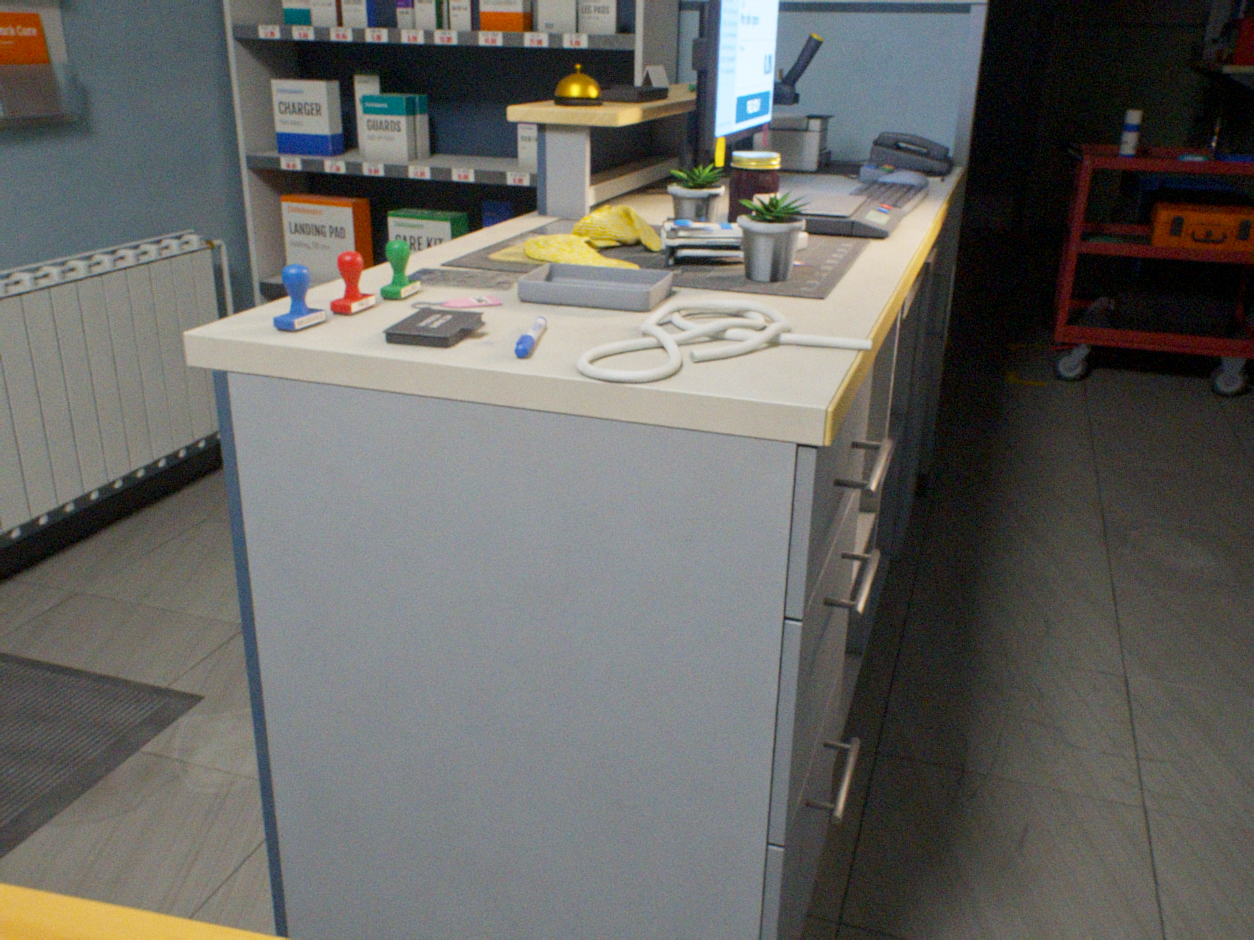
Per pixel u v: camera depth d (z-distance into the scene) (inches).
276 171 132.66
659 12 112.59
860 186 92.68
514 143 128.90
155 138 116.57
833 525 49.33
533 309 53.56
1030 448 144.18
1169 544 117.59
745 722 45.90
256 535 50.82
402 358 45.30
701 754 47.11
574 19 114.33
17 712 85.13
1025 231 298.10
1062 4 278.35
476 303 53.84
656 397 42.29
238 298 132.34
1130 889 69.99
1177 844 73.97
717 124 80.62
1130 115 159.80
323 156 127.01
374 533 48.68
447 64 128.31
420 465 46.75
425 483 46.97
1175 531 120.71
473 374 44.46
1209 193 187.43
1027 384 170.66
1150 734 85.49
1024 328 203.35
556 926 52.96
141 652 93.78
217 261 128.01
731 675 45.36
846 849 72.76
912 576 109.46
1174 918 67.81
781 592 43.40
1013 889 69.71
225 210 128.20
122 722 84.03
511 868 52.65
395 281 54.97
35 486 102.74
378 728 52.38
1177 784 79.88
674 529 43.97
